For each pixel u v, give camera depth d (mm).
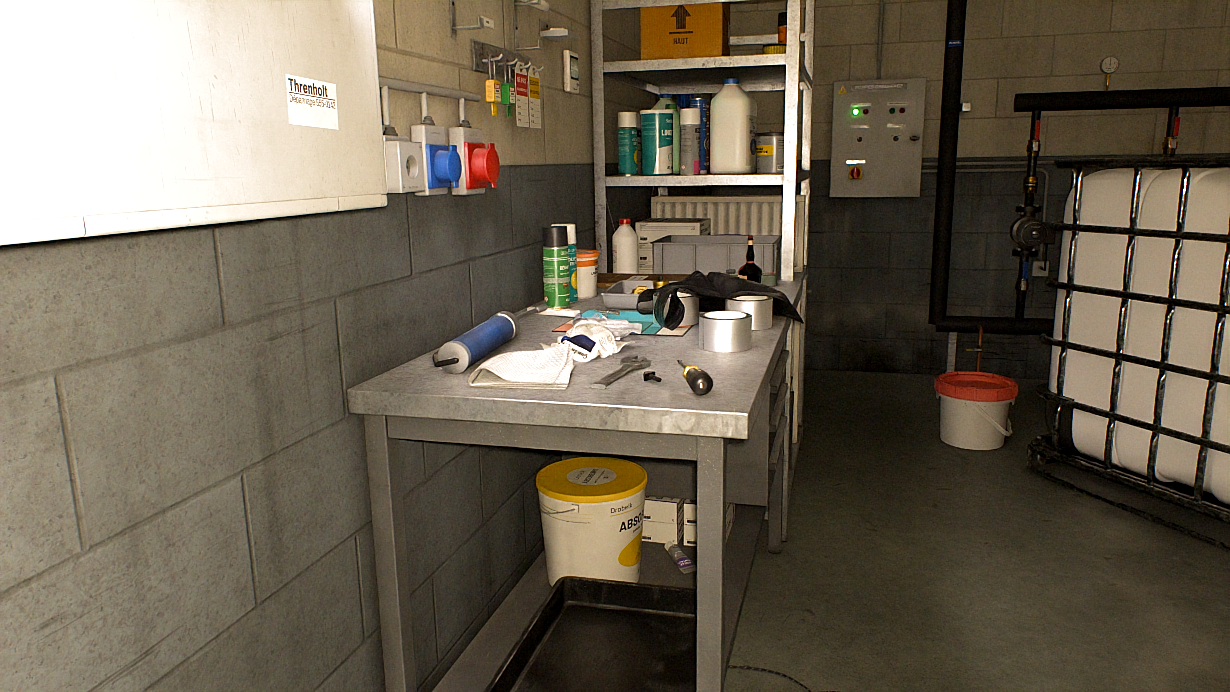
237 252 1128
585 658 1794
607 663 1775
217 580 1115
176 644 1050
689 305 1842
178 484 1043
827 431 3852
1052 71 4366
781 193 4834
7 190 595
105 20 667
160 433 1012
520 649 1740
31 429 851
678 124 2916
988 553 2643
